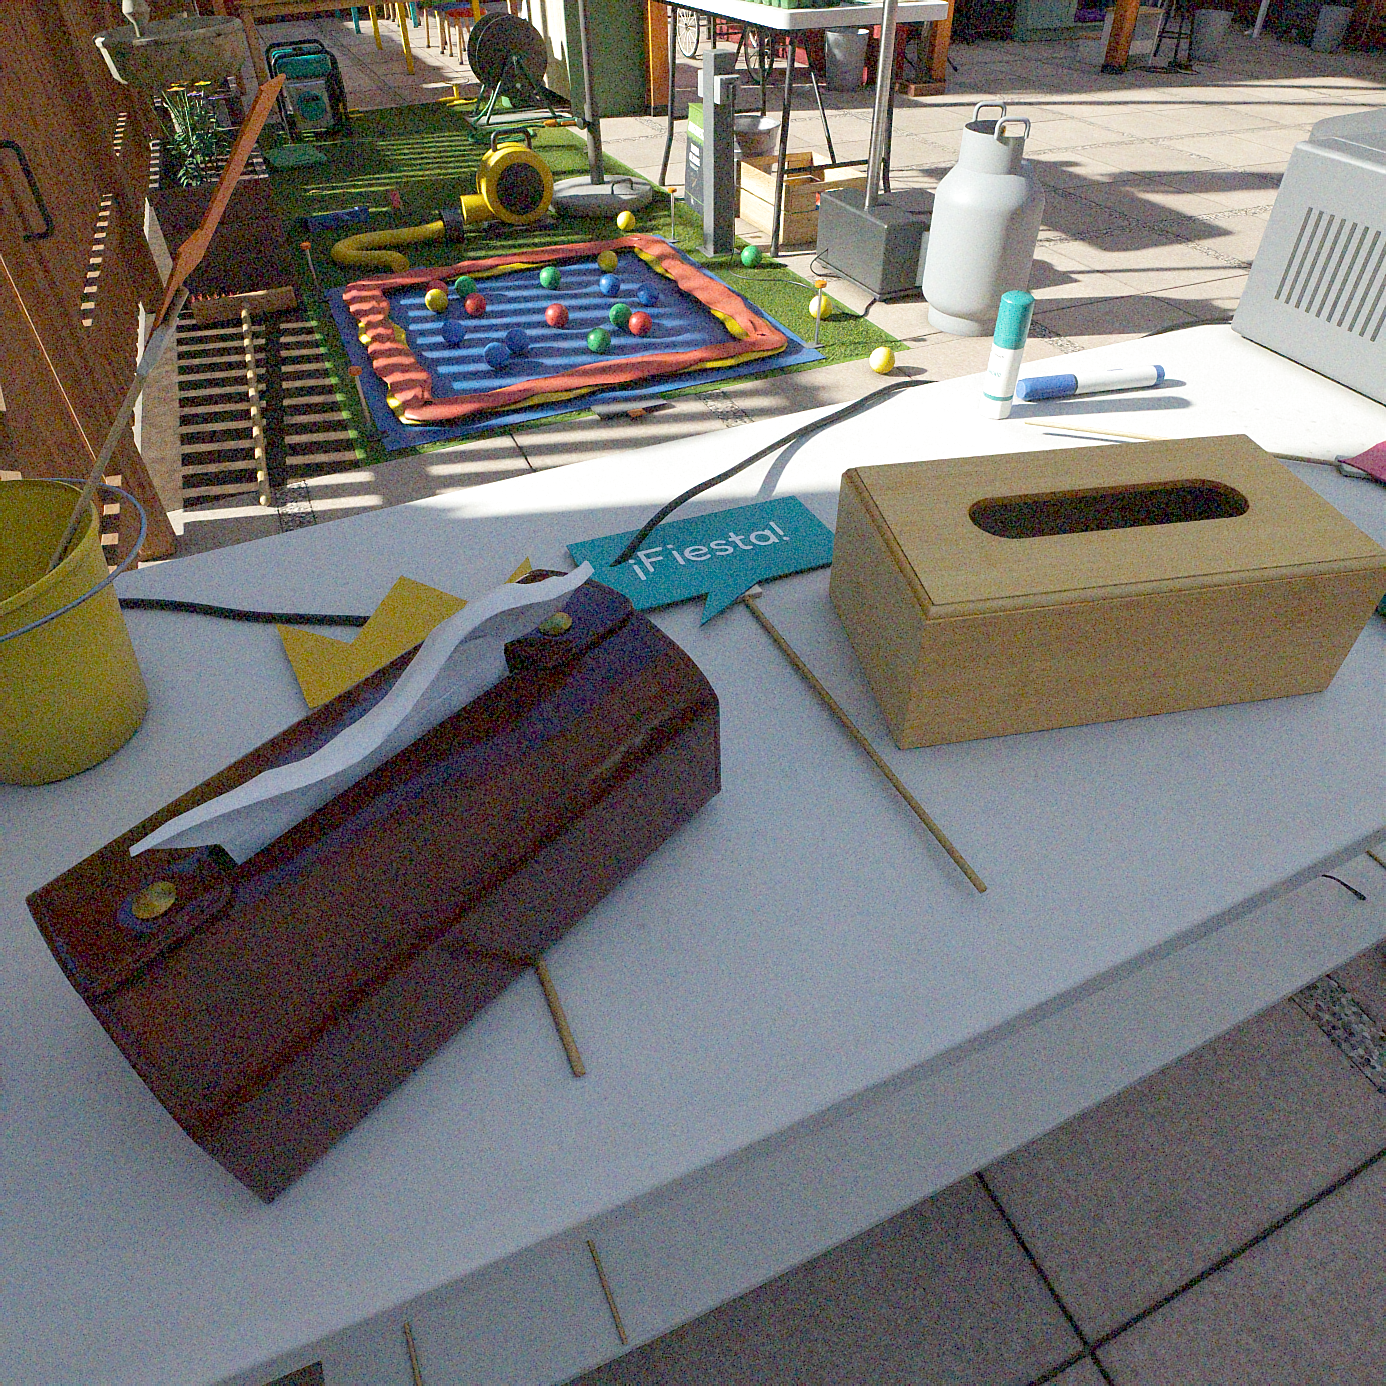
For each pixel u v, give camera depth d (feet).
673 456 2.317
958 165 8.088
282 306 9.472
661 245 10.378
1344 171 2.360
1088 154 13.951
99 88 10.609
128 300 8.661
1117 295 9.569
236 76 18.520
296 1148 1.037
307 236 11.426
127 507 5.452
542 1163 1.093
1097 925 1.319
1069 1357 2.886
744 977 1.271
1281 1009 3.750
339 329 9.114
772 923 1.333
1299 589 1.466
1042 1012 1.268
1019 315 2.247
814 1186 2.695
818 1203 2.660
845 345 8.635
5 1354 0.938
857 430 2.404
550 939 1.267
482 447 7.308
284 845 1.058
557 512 2.136
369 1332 1.007
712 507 2.141
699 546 1.992
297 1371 2.884
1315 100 17.513
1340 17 21.526
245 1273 1.003
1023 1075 2.926
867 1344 2.930
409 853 1.077
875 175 9.085
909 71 19.182
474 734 1.181
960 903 1.351
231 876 1.028
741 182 11.279
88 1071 1.175
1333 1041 3.634
